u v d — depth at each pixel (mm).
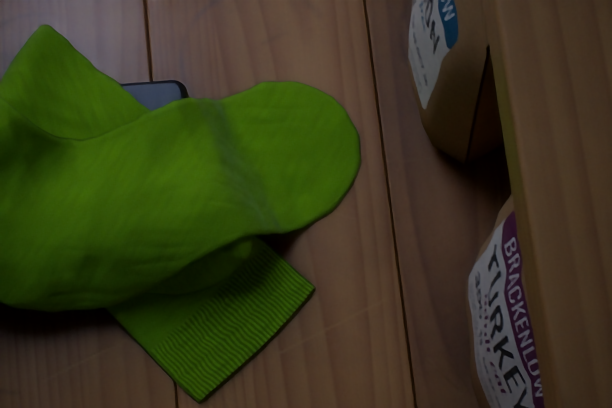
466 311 767
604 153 382
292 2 846
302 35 840
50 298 776
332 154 816
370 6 843
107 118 794
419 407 776
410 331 788
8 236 771
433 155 816
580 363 367
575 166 382
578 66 390
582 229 377
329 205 808
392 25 839
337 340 789
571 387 366
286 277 797
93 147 789
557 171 382
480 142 780
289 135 820
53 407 786
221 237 768
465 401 776
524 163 383
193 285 783
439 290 794
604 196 379
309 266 801
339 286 797
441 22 704
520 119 386
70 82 801
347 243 804
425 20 734
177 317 792
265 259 794
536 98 388
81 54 810
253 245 783
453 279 795
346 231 806
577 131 384
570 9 394
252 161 814
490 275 695
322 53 836
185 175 778
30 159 780
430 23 720
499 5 396
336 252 802
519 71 390
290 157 817
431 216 806
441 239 802
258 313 792
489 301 690
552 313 371
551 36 392
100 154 787
